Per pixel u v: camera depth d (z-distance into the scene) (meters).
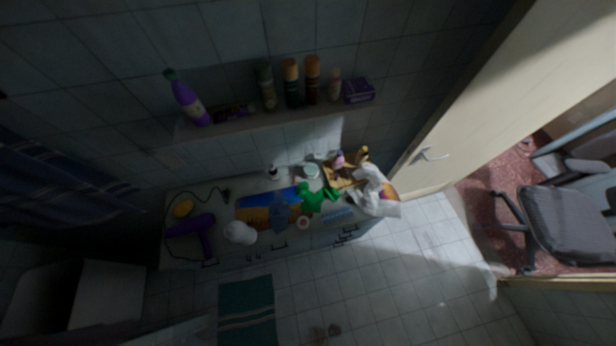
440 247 1.754
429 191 1.853
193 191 1.101
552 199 1.462
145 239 1.708
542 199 1.463
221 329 1.490
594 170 1.323
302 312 1.542
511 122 0.975
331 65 0.688
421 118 1.096
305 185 1.104
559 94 0.856
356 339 1.459
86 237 1.407
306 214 1.027
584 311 1.134
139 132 0.742
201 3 0.468
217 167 1.048
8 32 0.435
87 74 0.540
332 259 1.719
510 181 2.049
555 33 0.540
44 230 1.191
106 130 0.702
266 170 1.159
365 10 0.563
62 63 0.506
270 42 0.578
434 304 1.554
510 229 1.690
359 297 1.583
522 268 1.620
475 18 0.661
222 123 0.672
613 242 1.315
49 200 0.807
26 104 0.569
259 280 1.641
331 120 0.936
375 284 1.625
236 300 1.580
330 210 1.039
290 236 0.978
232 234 0.755
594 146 1.788
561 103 0.941
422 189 1.726
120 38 0.490
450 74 0.857
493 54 0.547
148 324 1.519
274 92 0.625
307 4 0.519
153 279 1.665
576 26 0.539
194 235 0.987
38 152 0.681
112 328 0.897
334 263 1.704
